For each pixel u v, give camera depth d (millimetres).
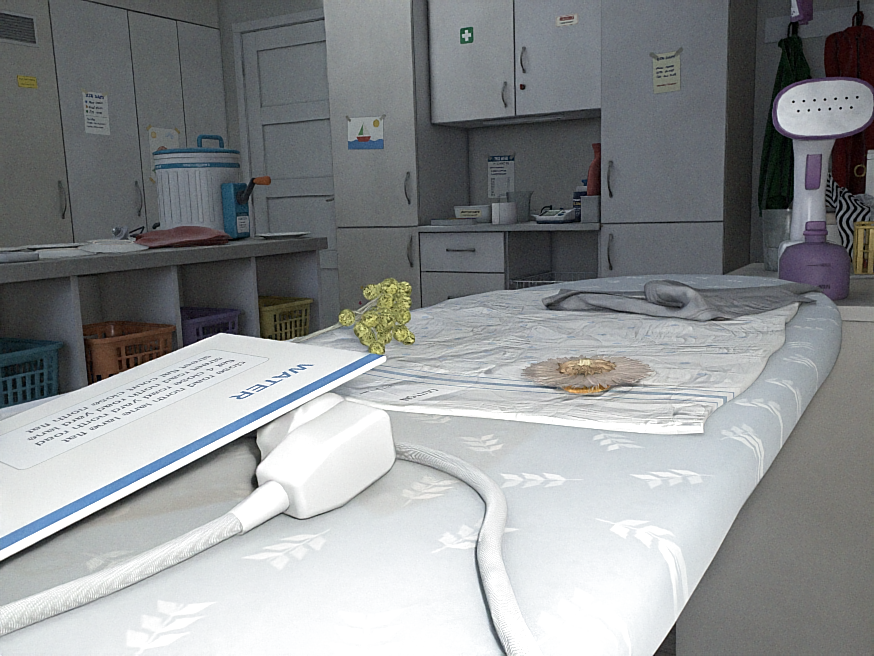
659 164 3419
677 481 311
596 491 303
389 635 208
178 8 4900
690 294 680
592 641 208
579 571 240
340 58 4145
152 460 268
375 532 273
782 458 1096
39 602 220
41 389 1968
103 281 2293
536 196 4275
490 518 262
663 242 3457
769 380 469
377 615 218
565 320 705
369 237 4215
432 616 217
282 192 5146
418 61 3981
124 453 277
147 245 2247
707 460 334
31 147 4165
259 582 240
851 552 1070
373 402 437
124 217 4647
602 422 383
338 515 289
